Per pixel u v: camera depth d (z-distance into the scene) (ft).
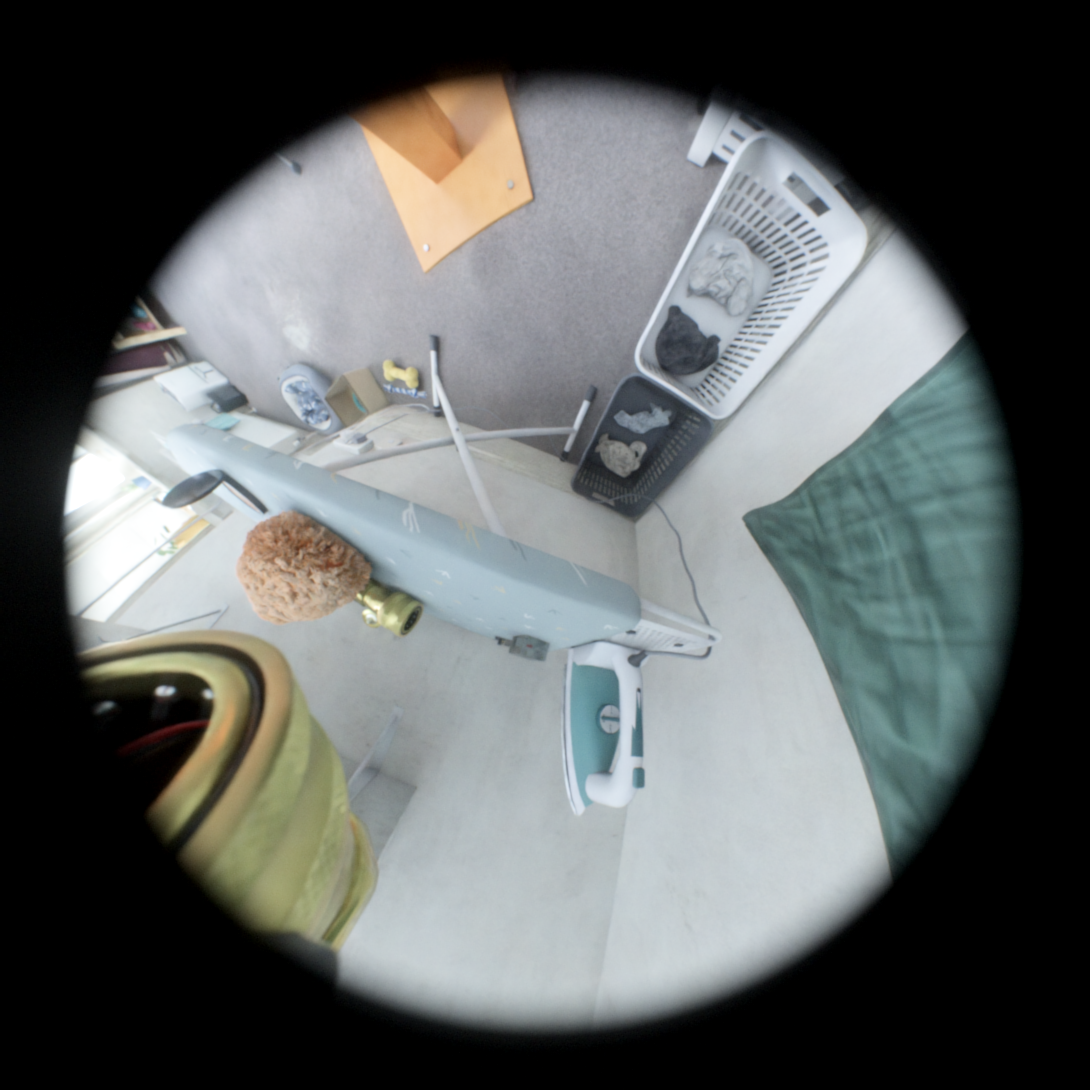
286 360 2.024
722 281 0.886
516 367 2.067
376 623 0.905
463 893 0.528
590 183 0.658
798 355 0.801
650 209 0.721
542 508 2.367
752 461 1.149
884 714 0.211
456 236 1.016
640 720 0.658
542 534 2.150
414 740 0.937
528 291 1.402
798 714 0.511
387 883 0.460
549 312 1.537
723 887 0.346
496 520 1.115
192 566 0.780
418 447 1.447
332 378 2.328
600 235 0.942
